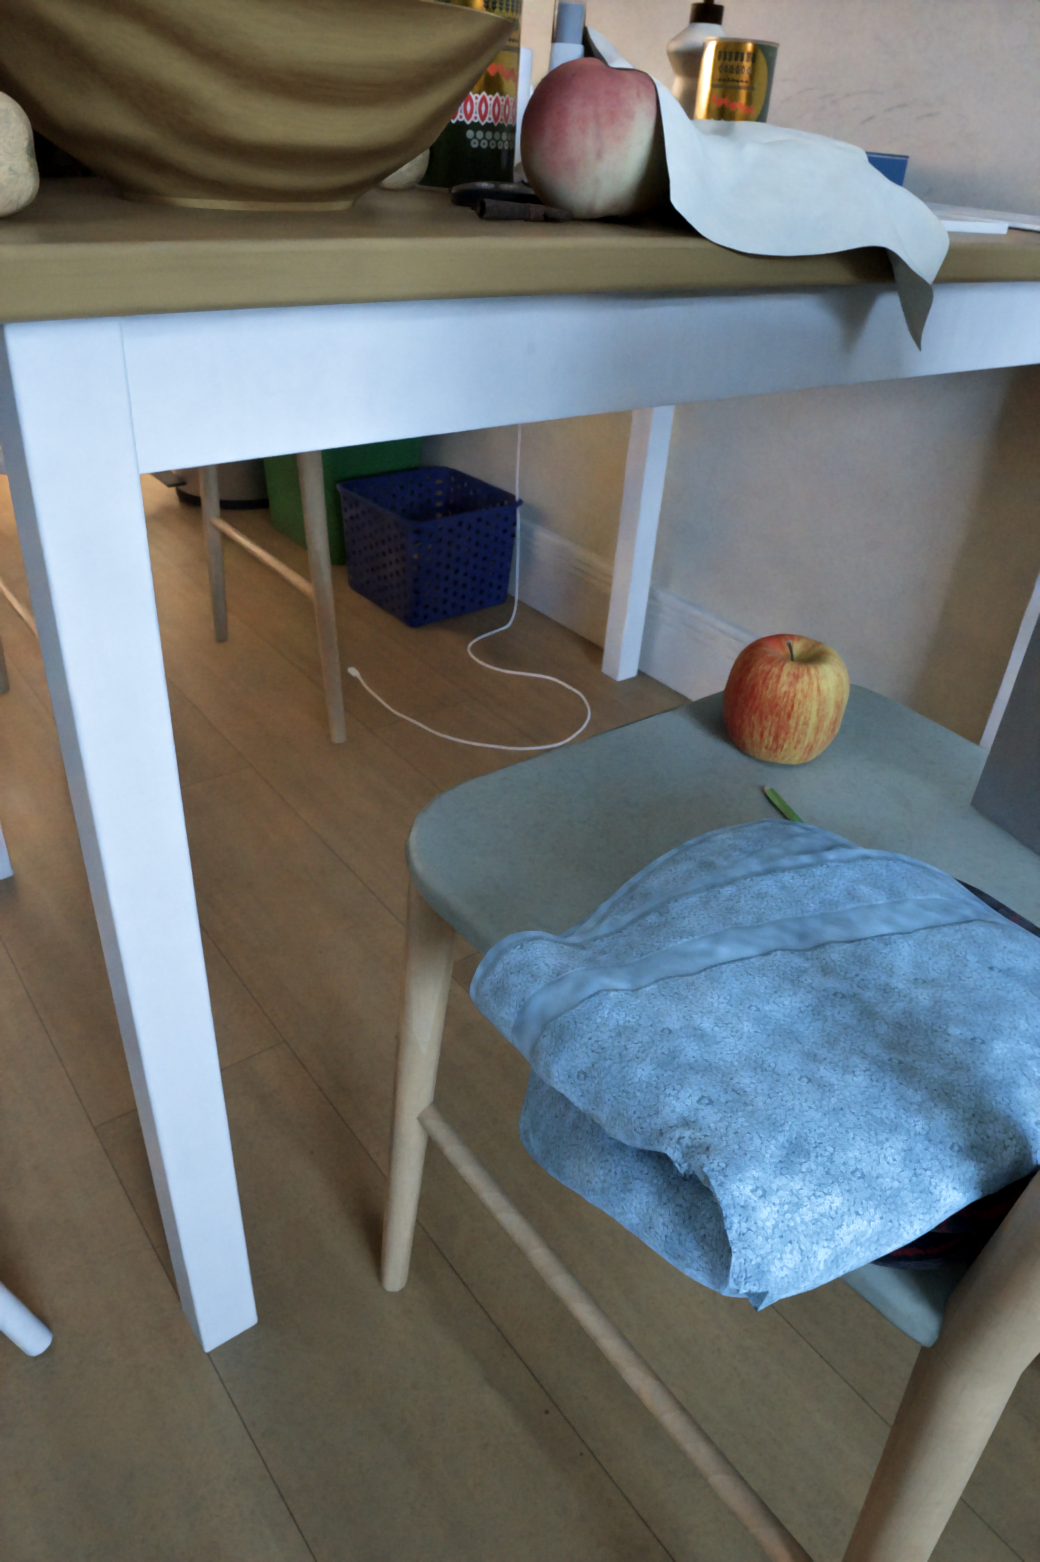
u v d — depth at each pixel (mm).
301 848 1275
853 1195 309
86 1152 890
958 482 1218
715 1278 317
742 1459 713
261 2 382
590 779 613
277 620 1824
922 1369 354
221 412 443
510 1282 816
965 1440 350
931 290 581
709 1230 321
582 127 502
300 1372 745
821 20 1178
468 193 576
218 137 432
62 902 1162
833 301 647
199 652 1702
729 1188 304
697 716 687
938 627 1296
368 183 507
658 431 1493
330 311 451
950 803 616
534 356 529
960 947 408
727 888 432
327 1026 1033
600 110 499
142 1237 826
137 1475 678
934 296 708
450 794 590
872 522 1328
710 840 482
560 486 1804
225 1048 1000
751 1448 719
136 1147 898
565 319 529
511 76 650
